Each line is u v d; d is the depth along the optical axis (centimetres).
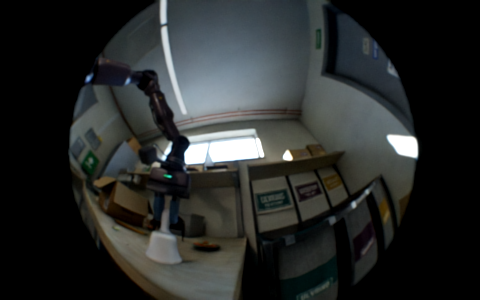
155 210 11.5
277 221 57.6
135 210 18.5
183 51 63.4
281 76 102.8
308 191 67.4
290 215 59.1
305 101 121.9
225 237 50.1
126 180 53.7
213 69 92.0
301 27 38.4
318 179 73.3
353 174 53.7
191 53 68.9
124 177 55.0
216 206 68.7
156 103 18.6
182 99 112.9
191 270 6.1
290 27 43.2
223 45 68.8
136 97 84.1
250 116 151.3
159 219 11.5
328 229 19.5
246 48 74.2
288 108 141.7
